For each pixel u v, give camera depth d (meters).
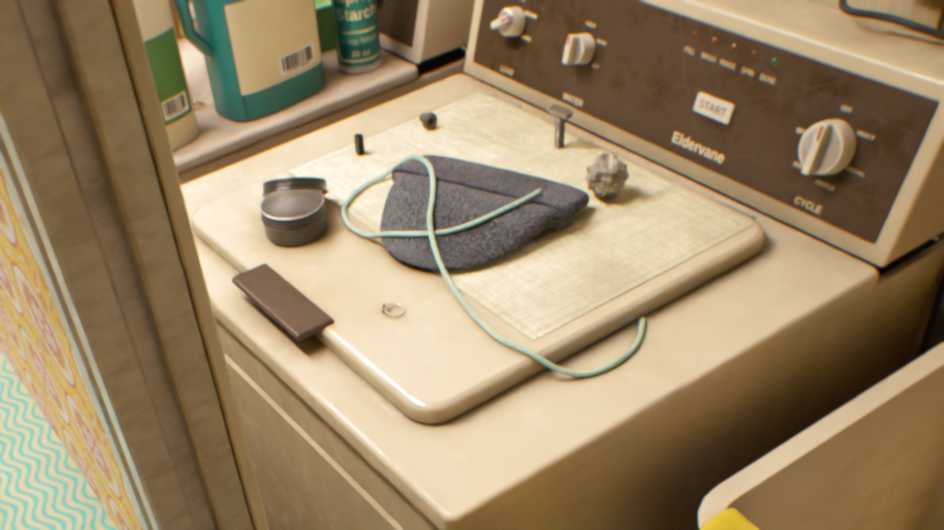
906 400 0.982
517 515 0.868
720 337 0.939
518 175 1.092
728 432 1.002
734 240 1.011
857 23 0.994
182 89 1.290
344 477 0.986
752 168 1.073
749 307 0.966
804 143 0.996
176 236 0.331
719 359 0.918
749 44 1.037
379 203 1.133
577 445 0.861
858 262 0.997
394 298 1.004
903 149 0.939
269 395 1.073
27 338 0.887
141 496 0.403
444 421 0.895
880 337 1.073
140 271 0.332
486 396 0.906
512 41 1.307
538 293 0.982
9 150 0.295
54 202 0.301
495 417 0.895
